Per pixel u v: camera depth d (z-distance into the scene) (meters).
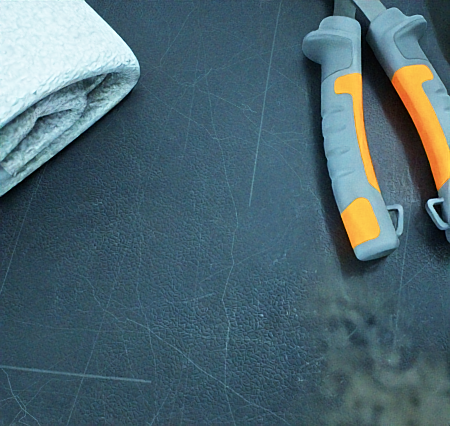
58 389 0.242
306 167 0.276
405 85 0.271
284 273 0.259
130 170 0.275
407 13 0.305
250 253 0.262
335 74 0.270
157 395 0.241
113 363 0.246
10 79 0.233
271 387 0.242
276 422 0.237
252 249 0.262
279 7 0.306
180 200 0.270
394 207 0.254
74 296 0.256
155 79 0.292
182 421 0.238
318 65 0.295
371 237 0.244
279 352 0.247
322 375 0.243
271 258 0.261
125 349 0.248
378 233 0.244
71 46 0.249
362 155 0.255
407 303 0.254
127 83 0.280
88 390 0.242
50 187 0.273
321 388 0.242
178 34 0.300
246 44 0.299
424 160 0.277
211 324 0.251
